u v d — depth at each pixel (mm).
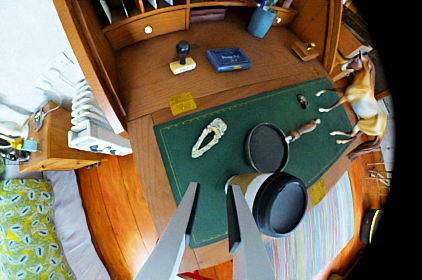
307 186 130
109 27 199
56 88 464
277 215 58
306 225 545
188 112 200
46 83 383
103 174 977
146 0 219
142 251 765
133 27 221
